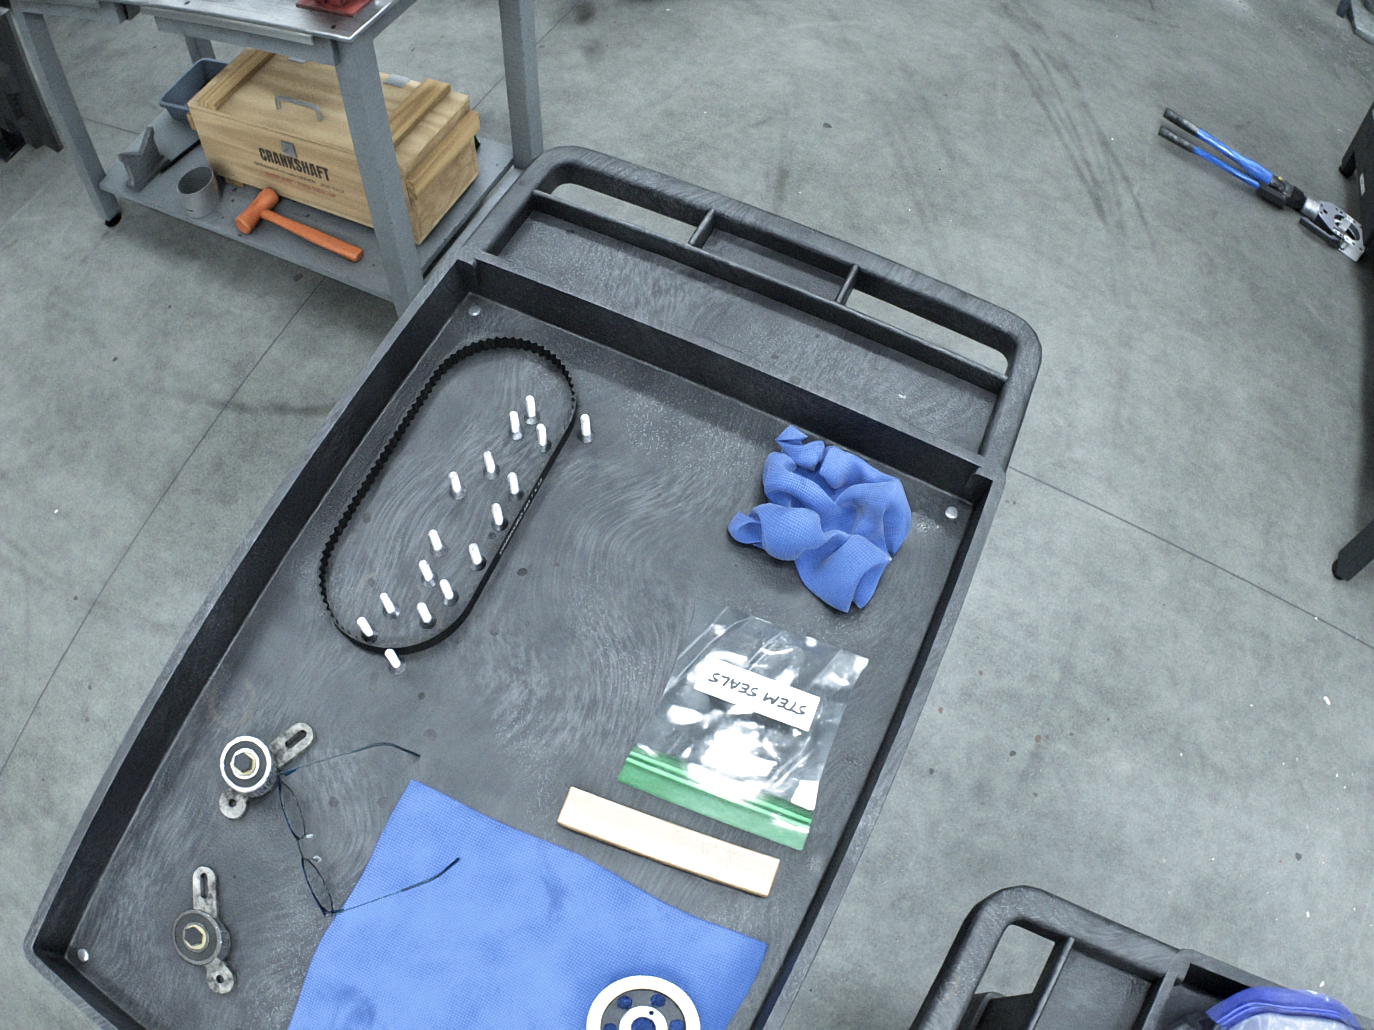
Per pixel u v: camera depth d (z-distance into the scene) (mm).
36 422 1992
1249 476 2056
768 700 958
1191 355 2202
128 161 2041
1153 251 2350
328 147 1849
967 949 820
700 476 1098
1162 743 1772
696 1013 821
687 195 1199
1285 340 2253
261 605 1007
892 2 2773
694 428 1125
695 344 1097
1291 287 2344
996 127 2520
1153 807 1714
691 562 1052
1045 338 2192
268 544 996
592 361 1160
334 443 1049
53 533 1869
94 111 2501
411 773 938
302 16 1314
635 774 950
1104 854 1674
